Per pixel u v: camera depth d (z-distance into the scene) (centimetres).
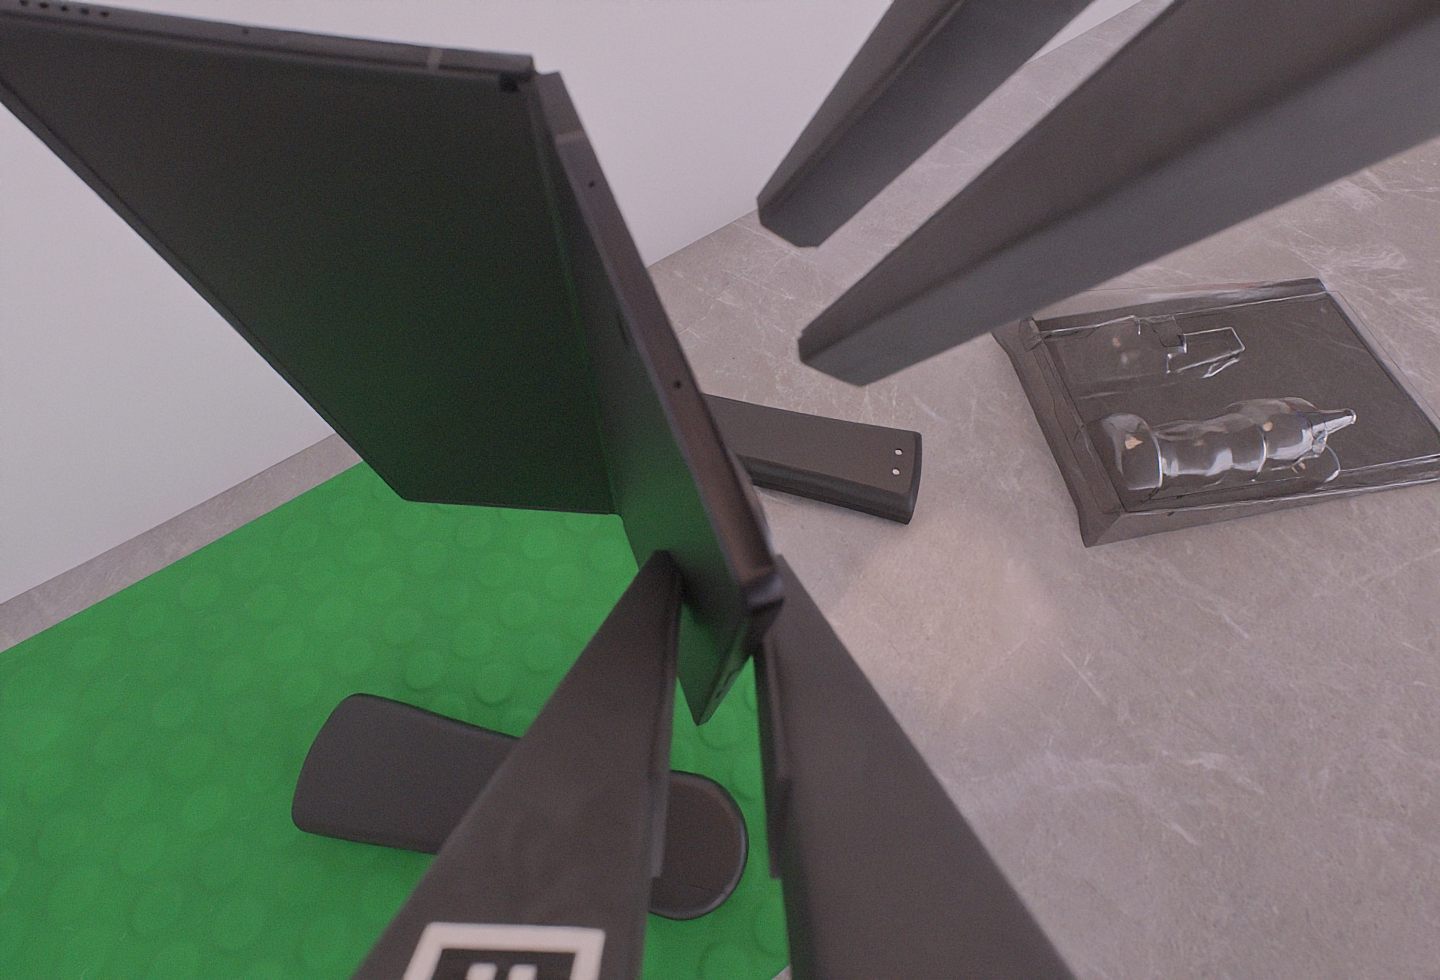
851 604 38.0
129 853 33.1
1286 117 5.3
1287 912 31.3
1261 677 35.8
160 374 34.2
